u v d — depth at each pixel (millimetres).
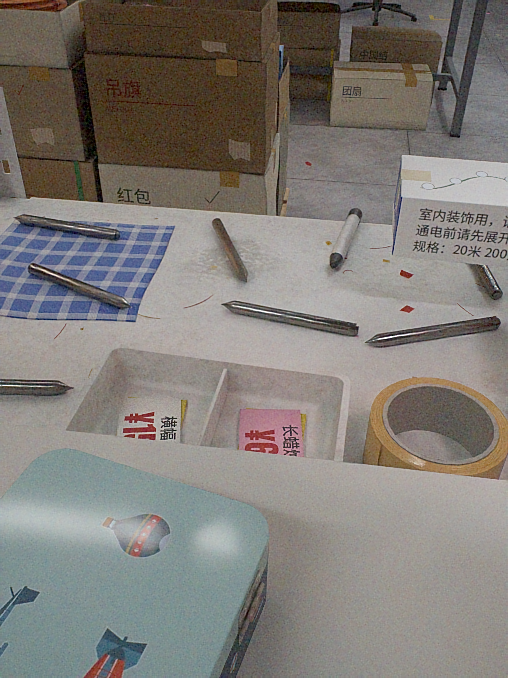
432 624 258
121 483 258
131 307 654
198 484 312
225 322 650
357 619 260
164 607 218
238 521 245
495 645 252
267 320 654
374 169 2671
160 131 1579
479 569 278
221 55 1458
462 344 628
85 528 242
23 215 792
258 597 235
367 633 255
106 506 250
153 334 633
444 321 657
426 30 3281
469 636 255
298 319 639
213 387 564
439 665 246
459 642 253
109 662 203
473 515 300
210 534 240
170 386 570
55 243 766
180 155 1609
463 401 504
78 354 608
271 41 1575
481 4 2632
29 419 541
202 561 232
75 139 1621
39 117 1601
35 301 672
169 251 757
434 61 3165
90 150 1679
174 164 1626
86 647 207
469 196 598
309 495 307
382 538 289
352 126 3040
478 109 3261
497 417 483
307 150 2819
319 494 308
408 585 272
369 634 255
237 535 240
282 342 626
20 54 1519
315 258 750
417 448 521
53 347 616
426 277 721
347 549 285
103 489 256
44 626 212
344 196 2471
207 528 242
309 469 320
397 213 620
